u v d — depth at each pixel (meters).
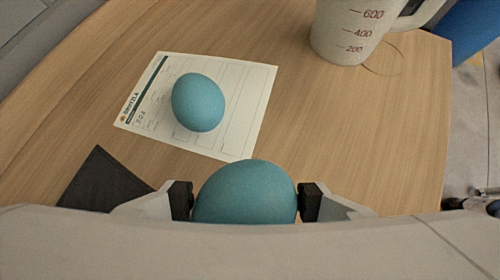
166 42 0.291
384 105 0.203
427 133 0.183
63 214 0.050
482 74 1.152
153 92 0.249
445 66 0.215
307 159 0.191
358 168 0.180
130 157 0.215
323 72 0.231
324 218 0.085
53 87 0.255
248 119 0.215
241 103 0.224
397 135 0.188
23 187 0.217
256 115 0.216
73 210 0.054
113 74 0.279
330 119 0.205
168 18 0.321
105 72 0.284
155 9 0.343
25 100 0.227
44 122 0.261
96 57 0.299
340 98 0.214
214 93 0.177
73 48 0.258
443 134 0.180
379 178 0.173
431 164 0.170
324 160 0.188
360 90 0.215
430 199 0.157
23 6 0.191
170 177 0.199
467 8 0.899
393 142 0.185
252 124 0.212
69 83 0.276
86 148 0.228
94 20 0.266
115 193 0.198
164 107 0.236
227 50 0.264
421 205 0.157
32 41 0.216
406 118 0.194
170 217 0.089
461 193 0.872
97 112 0.251
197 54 0.268
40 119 0.255
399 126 0.191
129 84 0.264
